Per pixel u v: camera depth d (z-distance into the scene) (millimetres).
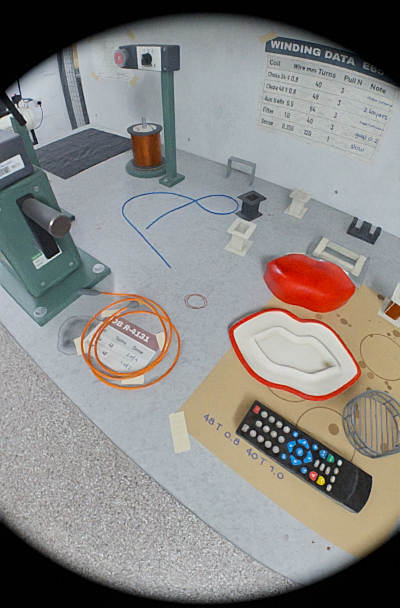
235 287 452
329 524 251
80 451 1052
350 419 322
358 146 500
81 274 437
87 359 360
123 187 638
